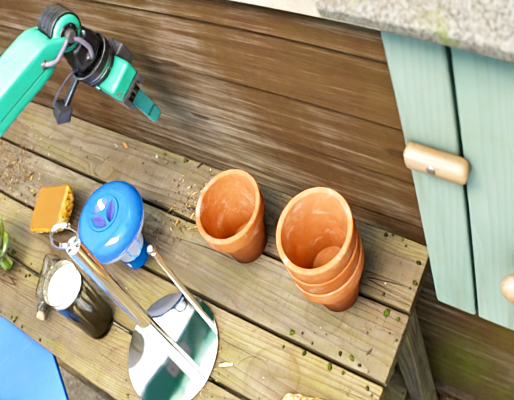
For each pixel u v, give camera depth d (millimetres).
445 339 1414
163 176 1237
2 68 896
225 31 956
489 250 588
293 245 933
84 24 1166
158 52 1097
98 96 1405
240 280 1084
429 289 1251
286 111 1037
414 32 380
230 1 880
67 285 1051
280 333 1022
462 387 1597
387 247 1016
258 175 1286
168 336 1041
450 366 1522
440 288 709
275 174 1220
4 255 1224
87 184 1301
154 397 1042
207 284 1103
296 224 934
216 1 896
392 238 1019
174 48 1062
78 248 828
